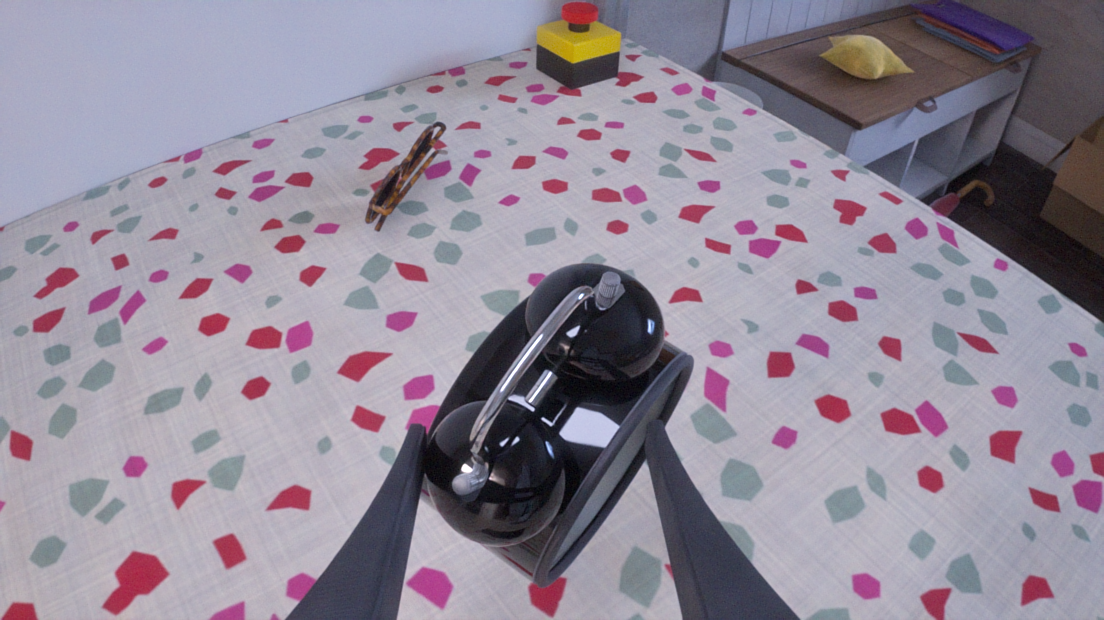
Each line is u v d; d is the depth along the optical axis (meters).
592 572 0.373
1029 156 2.332
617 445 0.208
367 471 0.415
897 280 0.556
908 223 0.616
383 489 0.181
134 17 0.565
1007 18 2.195
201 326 0.498
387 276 0.543
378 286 0.534
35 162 0.577
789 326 0.514
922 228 0.611
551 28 0.773
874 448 0.434
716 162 0.676
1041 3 2.067
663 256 0.569
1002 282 0.560
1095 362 0.492
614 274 0.207
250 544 0.375
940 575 0.368
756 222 0.607
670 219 0.605
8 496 0.381
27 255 0.555
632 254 0.569
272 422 0.438
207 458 0.415
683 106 0.758
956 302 0.539
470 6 0.777
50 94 0.553
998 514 0.396
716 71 1.726
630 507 0.403
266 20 0.647
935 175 2.050
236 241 0.571
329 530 0.385
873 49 1.552
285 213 0.600
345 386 0.462
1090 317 0.531
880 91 1.566
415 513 0.190
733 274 0.555
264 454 0.420
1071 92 2.111
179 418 0.436
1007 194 2.130
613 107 0.750
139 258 0.553
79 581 0.347
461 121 0.720
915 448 0.434
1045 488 0.409
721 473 0.421
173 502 0.391
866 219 0.617
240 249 0.563
